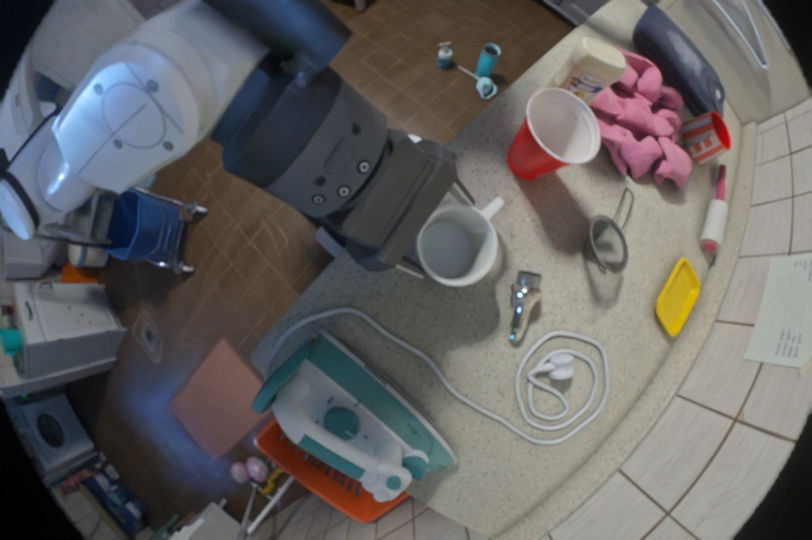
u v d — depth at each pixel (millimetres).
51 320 649
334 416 265
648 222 370
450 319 357
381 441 272
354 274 360
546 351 355
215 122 111
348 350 338
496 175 371
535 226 367
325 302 357
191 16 73
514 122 377
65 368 726
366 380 342
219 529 890
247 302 1222
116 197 823
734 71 314
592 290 362
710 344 289
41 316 585
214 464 1148
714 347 277
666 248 367
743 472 89
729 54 293
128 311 1203
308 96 119
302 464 653
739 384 190
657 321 359
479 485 339
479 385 351
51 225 558
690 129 361
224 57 86
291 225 1248
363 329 356
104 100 61
